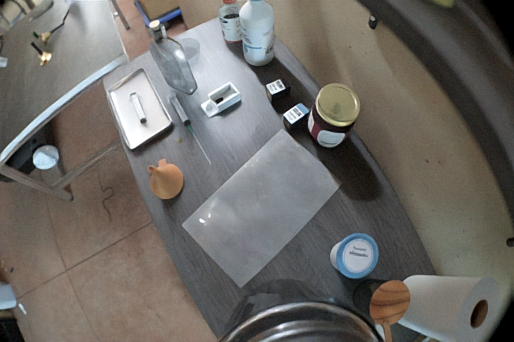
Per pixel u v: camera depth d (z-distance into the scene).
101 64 0.800
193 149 0.542
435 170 0.345
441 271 0.415
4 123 0.792
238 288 0.461
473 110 0.090
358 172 0.506
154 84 0.598
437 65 0.100
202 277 0.471
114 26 0.859
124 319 1.220
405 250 0.453
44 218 1.415
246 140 0.540
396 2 0.103
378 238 0.466
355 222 0.479
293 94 0.563
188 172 0.529
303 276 0.459
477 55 0.092
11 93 0.841
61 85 0.797
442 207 0.359
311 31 0.472
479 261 0.288
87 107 1.622
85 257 1.330
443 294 0.278
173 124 0.562
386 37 0.303
